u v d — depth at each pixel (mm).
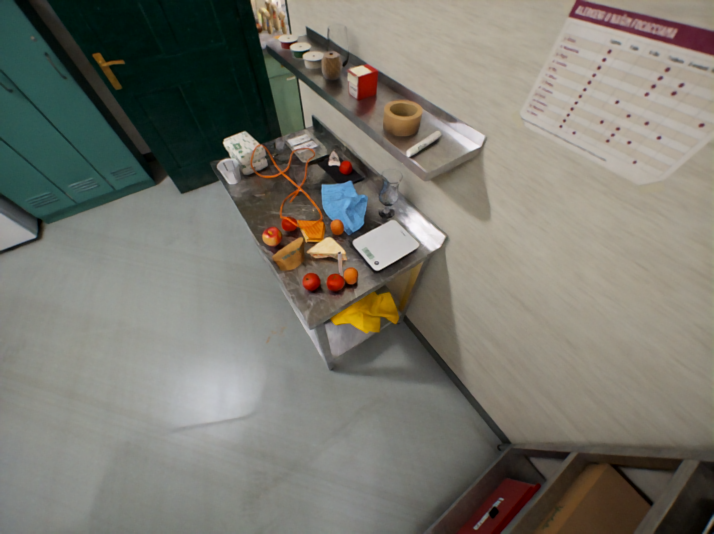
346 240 1092
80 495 1340
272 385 1611
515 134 650
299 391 1593
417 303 1535
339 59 905
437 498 1328
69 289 1971
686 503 560
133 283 1996
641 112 459
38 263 2096
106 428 1495
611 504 776
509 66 593
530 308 863
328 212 1173
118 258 2119
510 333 998
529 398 1085
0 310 1883
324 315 917
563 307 762
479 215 860
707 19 368
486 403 1406
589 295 684
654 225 515
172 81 1888
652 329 601
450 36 671
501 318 1001
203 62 1903
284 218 1089
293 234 1110
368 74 825
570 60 503
